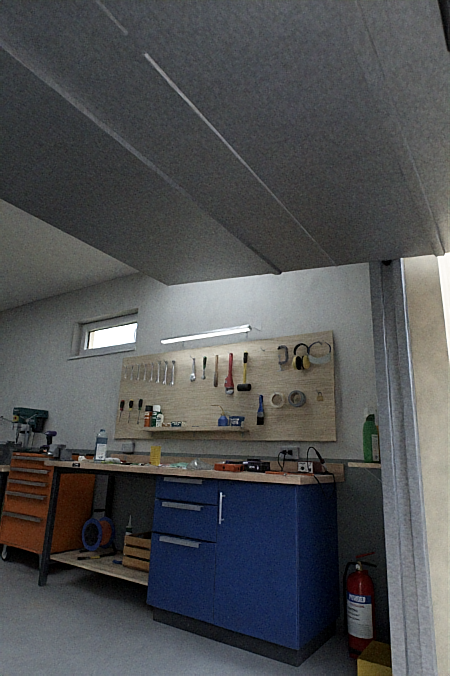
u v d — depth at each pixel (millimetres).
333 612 2443
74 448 4266
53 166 1597
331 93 1099
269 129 1259
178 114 1246
